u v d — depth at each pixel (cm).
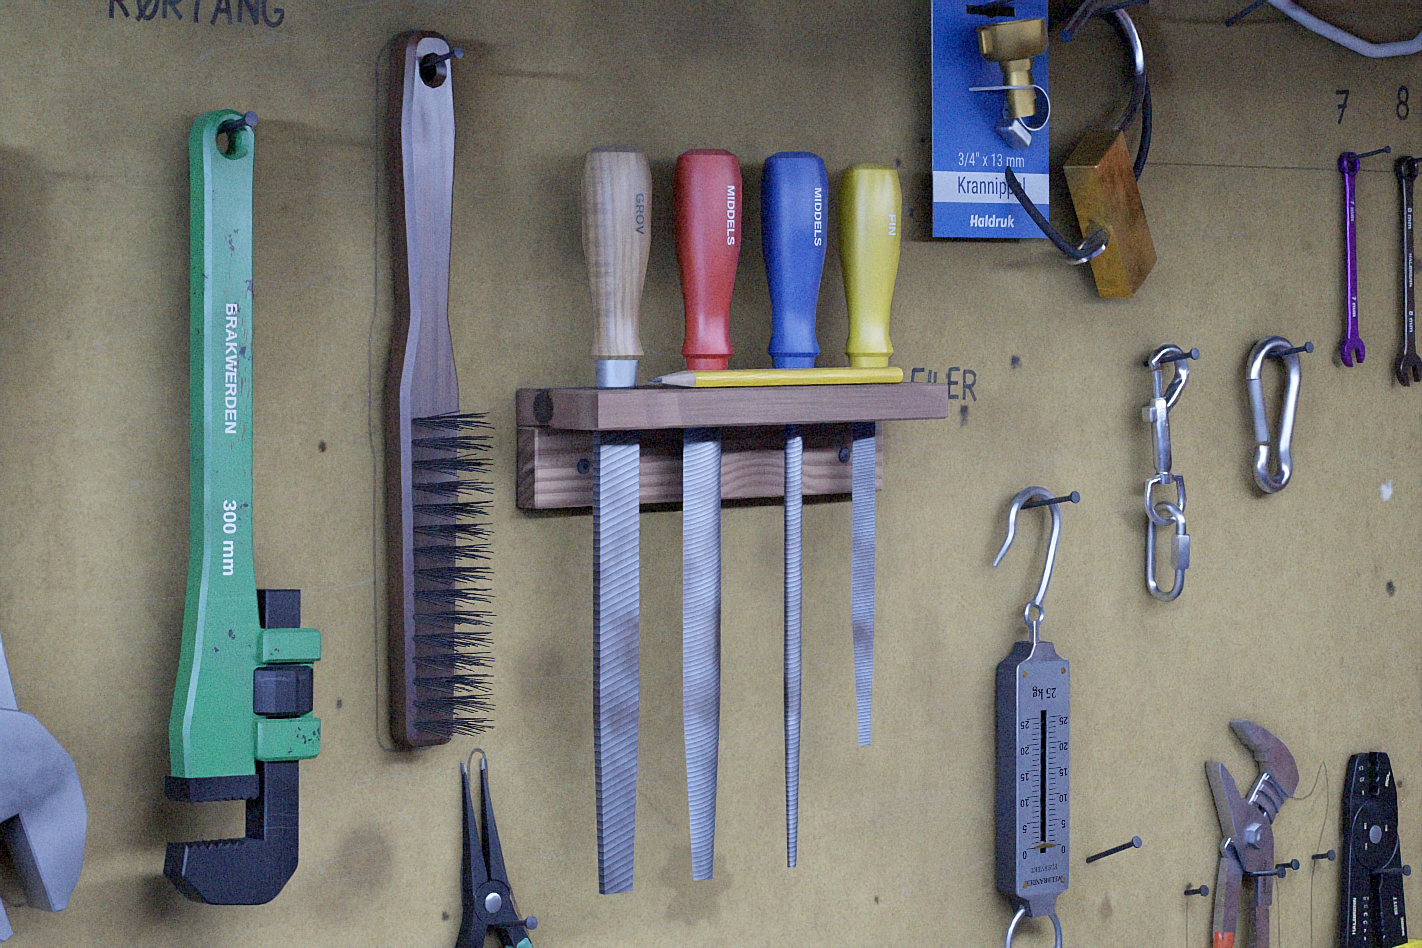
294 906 143.1
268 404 141.2
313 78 142.0
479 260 147.8
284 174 141.3
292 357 141.9
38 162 134.0
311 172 142.1
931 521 165.6
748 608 158.4
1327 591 184.7
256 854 137.4
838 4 160.4
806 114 159.4
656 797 155.3
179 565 138.8
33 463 134.4
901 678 164.8
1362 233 185.3
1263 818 180.4
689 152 151.0
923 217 164.5
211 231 136.3
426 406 144.2
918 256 164.4
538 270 149.8
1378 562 187.3
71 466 135.5
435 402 144.5
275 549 141.7
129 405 137.0
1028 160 166.9
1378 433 186.9
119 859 137.6
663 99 153.9
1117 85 172.7
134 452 137.3
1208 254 177.5
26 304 133.9
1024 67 163.2
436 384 144.5
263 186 140.6
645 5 153.0
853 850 163.2
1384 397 187.1
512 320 149.0
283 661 138.0
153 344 137.6
